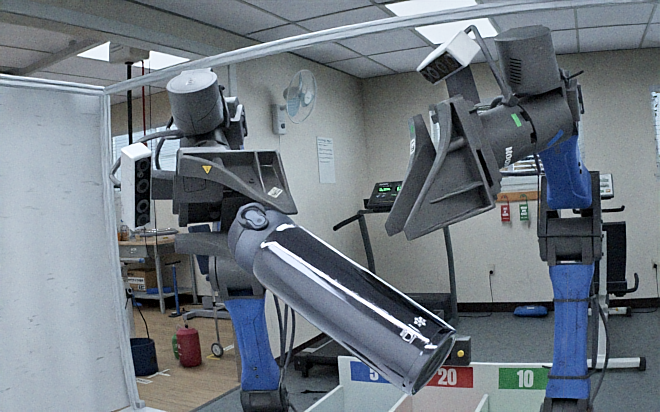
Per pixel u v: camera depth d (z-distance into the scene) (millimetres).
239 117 658
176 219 6840
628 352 3379
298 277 448
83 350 1129
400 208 530
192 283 6695
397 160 5484
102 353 1199
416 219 462
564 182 666
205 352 4466
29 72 4465
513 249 5015
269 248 466
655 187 4361
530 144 492
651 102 4329
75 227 1144
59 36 3985
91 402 1128
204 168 507
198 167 507
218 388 3552
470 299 5232
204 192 545
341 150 5082
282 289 458
